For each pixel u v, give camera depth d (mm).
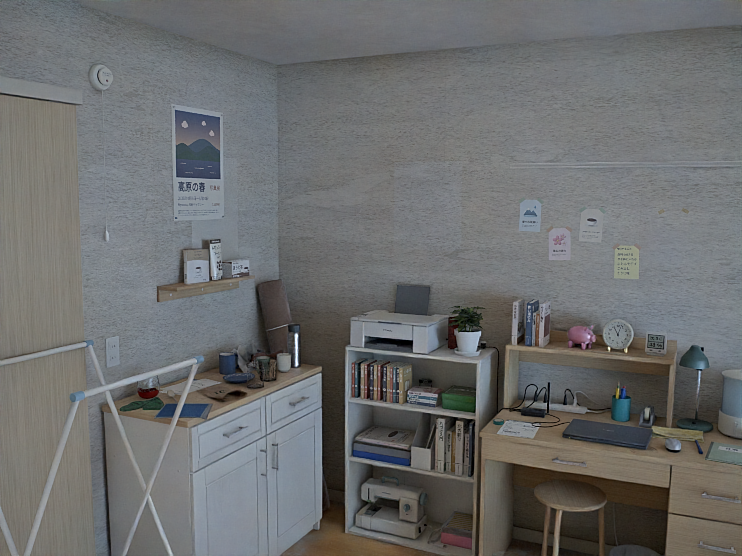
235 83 3484
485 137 3343
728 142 2891
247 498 2946
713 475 2520
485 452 2899
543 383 3336
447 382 3515
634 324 3129
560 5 2607
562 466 2763
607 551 3270
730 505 2504
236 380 3165
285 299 3706
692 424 2903
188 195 3211
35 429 2470
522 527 3451
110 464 2803
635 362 3104
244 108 3563
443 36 3130
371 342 3392
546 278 3282
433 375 3544
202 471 2667
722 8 2595
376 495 3519
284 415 3179
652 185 3039
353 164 3662
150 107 2966
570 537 3350
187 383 2409
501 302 3388
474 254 3424
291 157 3822
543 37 3125
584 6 2614
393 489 3479
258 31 3049
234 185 3524
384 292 3656
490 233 3379
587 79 3113
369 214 3650
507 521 3334
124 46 2813
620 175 3093
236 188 3541
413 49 3406
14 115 2327
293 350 3425
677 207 3003
